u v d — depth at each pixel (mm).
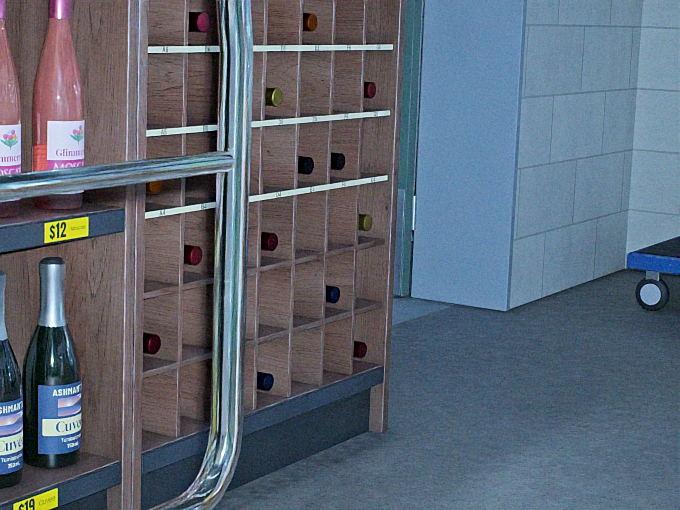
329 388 2803
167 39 2345
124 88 2211
